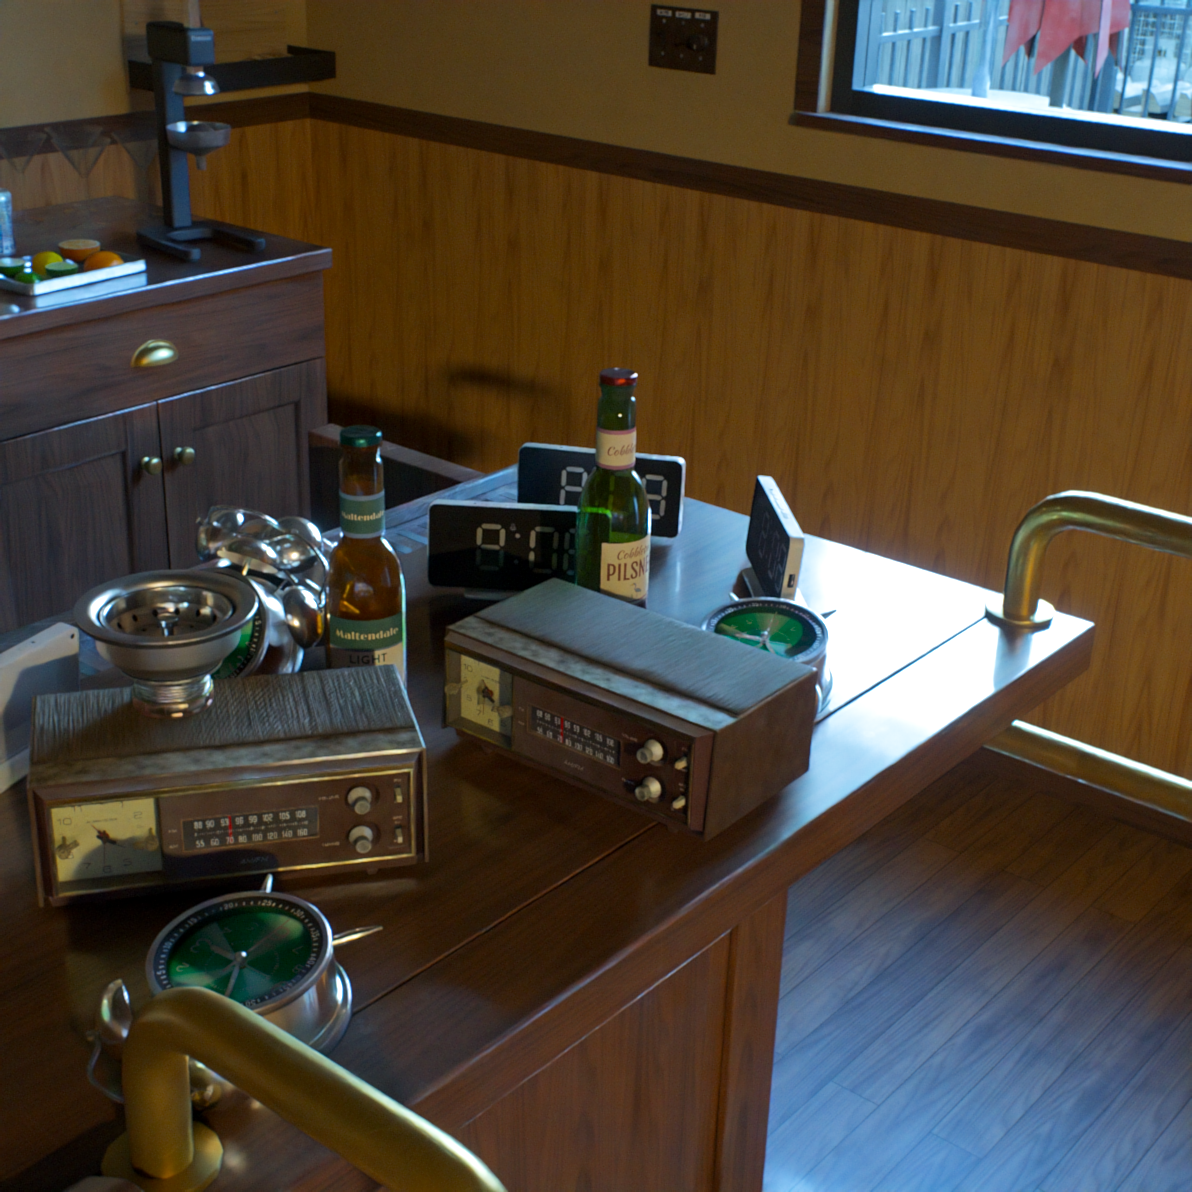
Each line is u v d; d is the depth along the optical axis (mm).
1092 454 3158
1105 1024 2781
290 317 3429
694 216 3558
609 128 3629
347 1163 932
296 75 3900
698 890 1156
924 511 3418
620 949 1094
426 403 4220
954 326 3258
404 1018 1026
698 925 1154
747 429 3631
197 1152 913
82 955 1073
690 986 1791
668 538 1694
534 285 3888
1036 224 3090
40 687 1286
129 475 3238
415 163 4009
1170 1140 2543
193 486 3361
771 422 3587
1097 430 3139
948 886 3123
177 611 1191
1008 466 3272
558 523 1550
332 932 1102
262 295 3360
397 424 4307
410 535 1752
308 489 3595
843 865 3175
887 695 1420
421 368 4195
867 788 1292
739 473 3679
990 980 2876
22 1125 937
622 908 1134
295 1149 925
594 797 1260
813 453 3544
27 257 3194
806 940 2961
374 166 4095
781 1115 2564
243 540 1334
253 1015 826
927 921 3023
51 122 3660
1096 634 3260
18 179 3642
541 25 3663
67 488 3143
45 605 3176
